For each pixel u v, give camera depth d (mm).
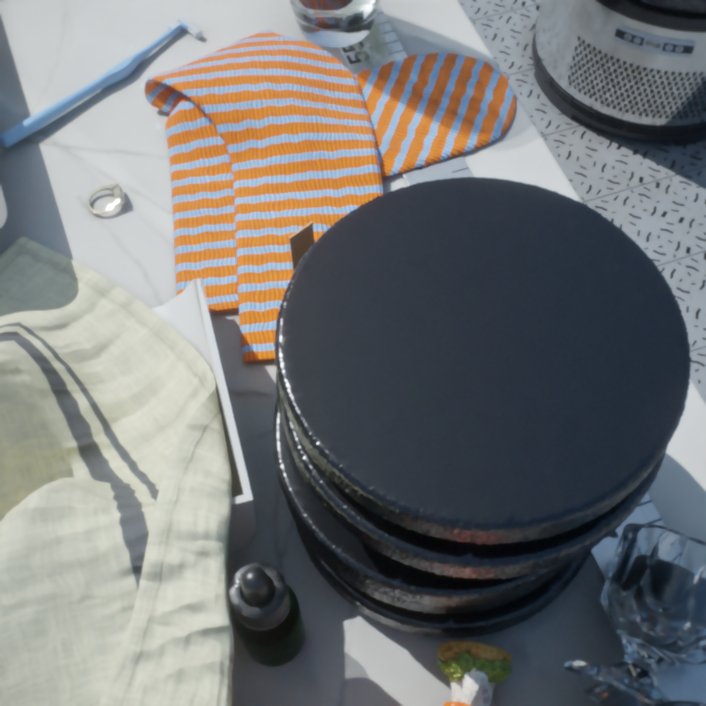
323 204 549
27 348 465
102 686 364
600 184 1695
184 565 376
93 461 459
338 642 429
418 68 608
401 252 356
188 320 502
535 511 302
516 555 320
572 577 419
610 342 334
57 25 641
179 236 542
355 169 556
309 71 588
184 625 366
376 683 419
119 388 487
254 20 641
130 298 521
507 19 1923
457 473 309
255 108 566
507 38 1891
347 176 556
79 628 373
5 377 437
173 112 576
